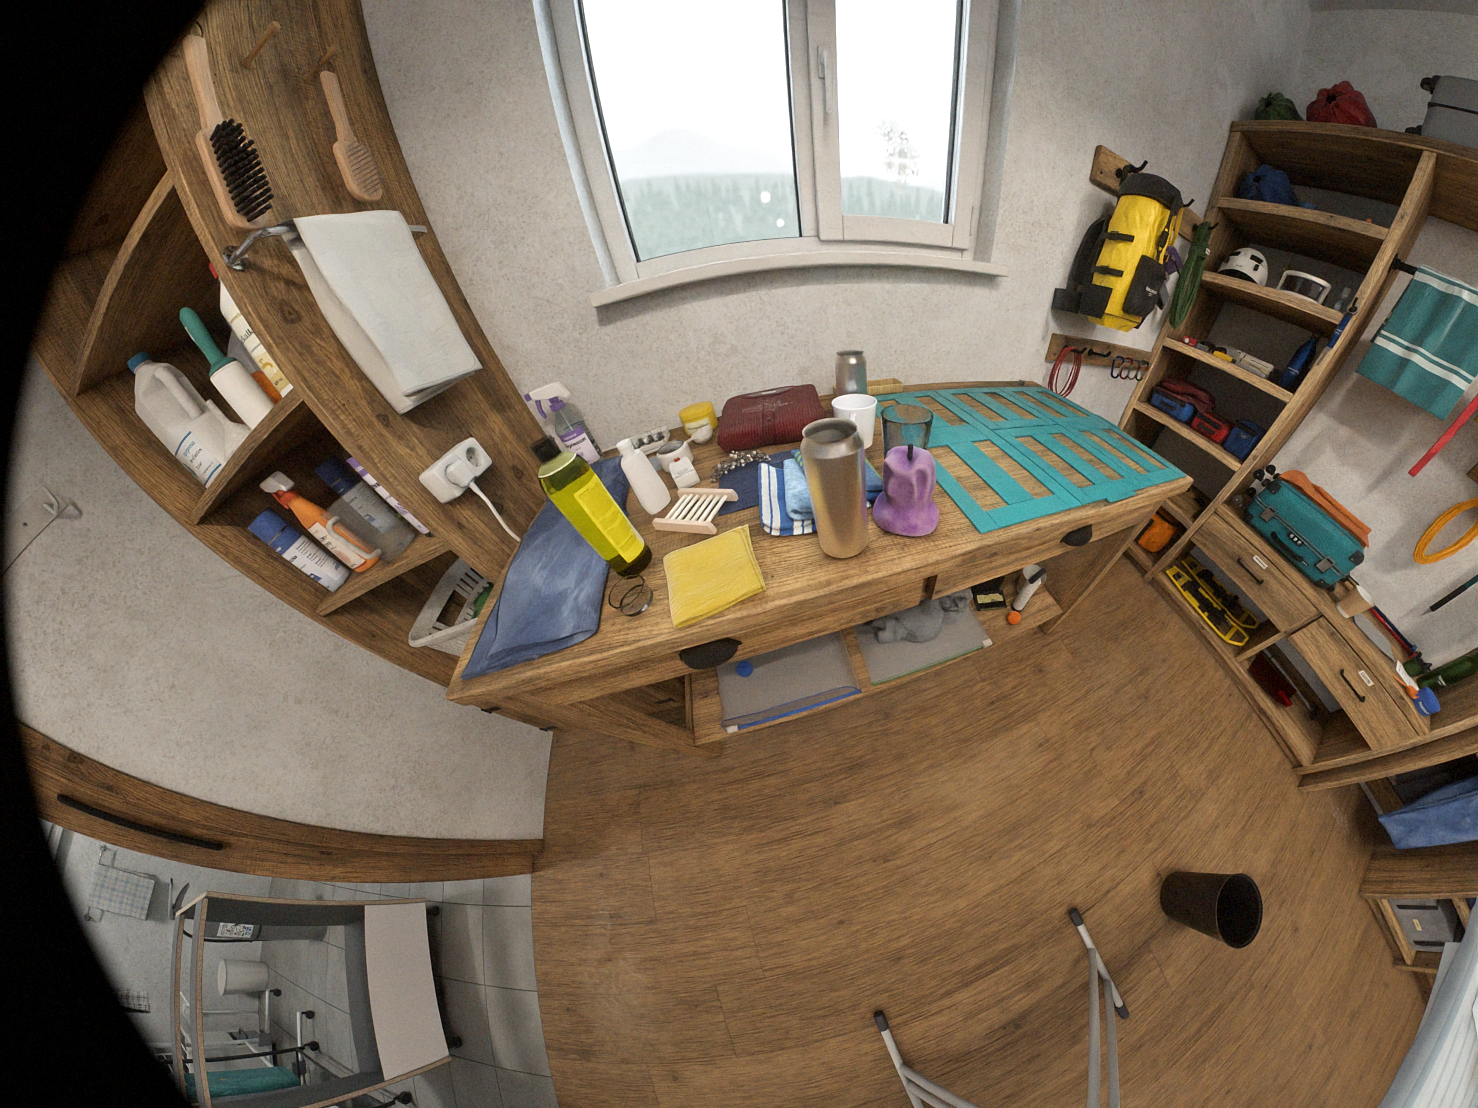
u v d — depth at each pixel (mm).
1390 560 494
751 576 348
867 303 649
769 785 866
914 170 472
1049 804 814
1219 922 387
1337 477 656
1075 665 1153
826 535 351
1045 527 438
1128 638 1224
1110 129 356
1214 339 970
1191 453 1316
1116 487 514
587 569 342
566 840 623
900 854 739
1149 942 464
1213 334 963
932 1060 324
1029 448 603
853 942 563
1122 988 389
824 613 442
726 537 393
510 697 301
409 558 251
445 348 213
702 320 544
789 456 558
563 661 272
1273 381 796
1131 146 388
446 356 217
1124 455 623
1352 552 508
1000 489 487
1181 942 434
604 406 575
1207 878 462
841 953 540
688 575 349
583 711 420
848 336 702
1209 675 1060
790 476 462
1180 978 358
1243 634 1044
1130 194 417
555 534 394
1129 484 525
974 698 1083
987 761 928
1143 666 1126
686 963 464
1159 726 944
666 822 741
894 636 948
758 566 364
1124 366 1033
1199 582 1299
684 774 857
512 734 679
